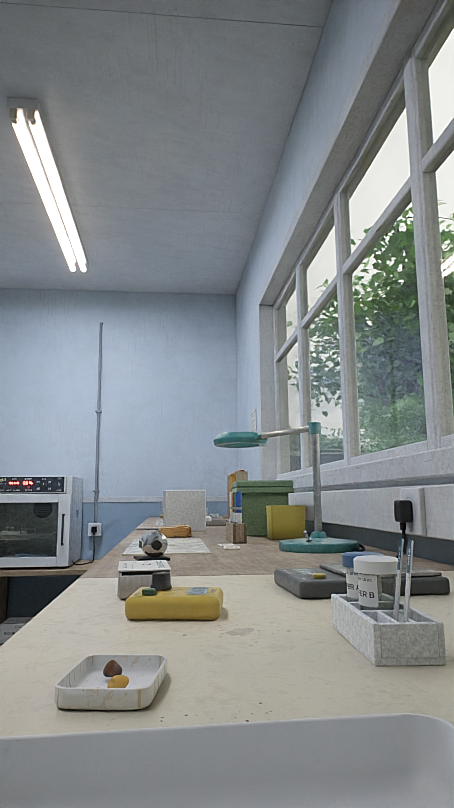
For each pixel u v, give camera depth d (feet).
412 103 4.377
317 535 4.167
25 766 0.670
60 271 12.418
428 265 4.125
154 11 5.829
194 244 11.152
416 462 3.561
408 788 0.706
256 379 10.512
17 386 13.025
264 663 1.300
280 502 5.866
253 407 10.854
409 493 3.420
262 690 1.117
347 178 6.041
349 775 0.712
